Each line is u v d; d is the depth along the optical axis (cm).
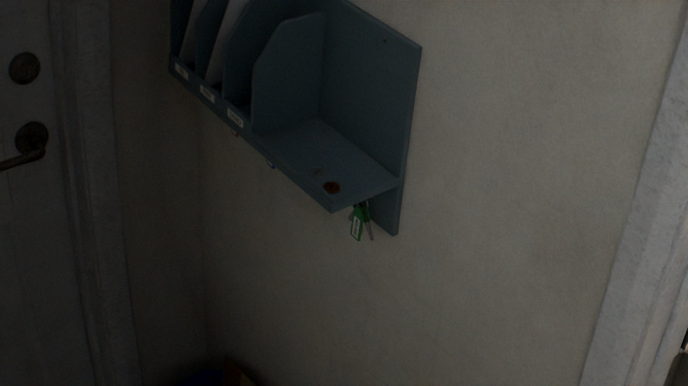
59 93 136.4
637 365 107.9
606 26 96.2
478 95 110.7
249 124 121.0
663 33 92.2
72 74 132.9
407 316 133.4
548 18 100.7
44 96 136.9
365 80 121.4
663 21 91.8
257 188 150.6
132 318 162.4
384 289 135.0
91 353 167.6
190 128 157.7
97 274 152.5
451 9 109.4
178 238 166.6
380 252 132.8
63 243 152.5
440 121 116.2
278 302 158.0
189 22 126.5
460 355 128.2
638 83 95.8
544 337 116.0
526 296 115.8
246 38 122.7
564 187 106.3
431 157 119.3
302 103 127.0
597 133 101.0
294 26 119.0
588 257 107.2
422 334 132.4
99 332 162.3
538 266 112.8
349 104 125.2
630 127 98.1
